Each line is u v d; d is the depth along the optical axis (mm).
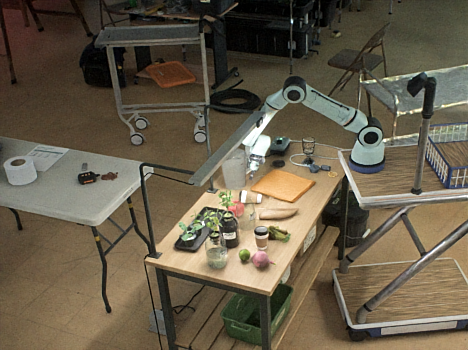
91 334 3624
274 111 2990
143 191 2699
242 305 3373
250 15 6336
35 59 7165
